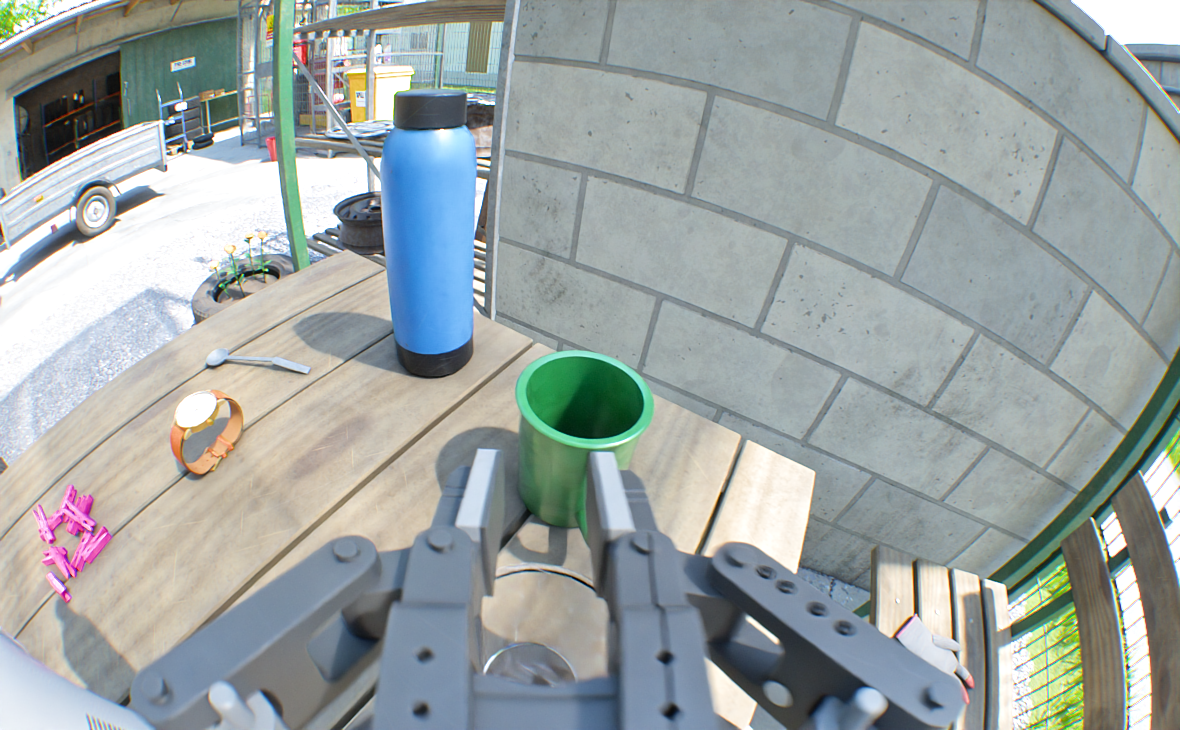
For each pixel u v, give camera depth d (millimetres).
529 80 722
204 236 2109
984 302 532
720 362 856
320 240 1721
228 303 1385
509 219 913
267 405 318
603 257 859
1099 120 246
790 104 555
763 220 677
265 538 227
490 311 1322
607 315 927
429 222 289
